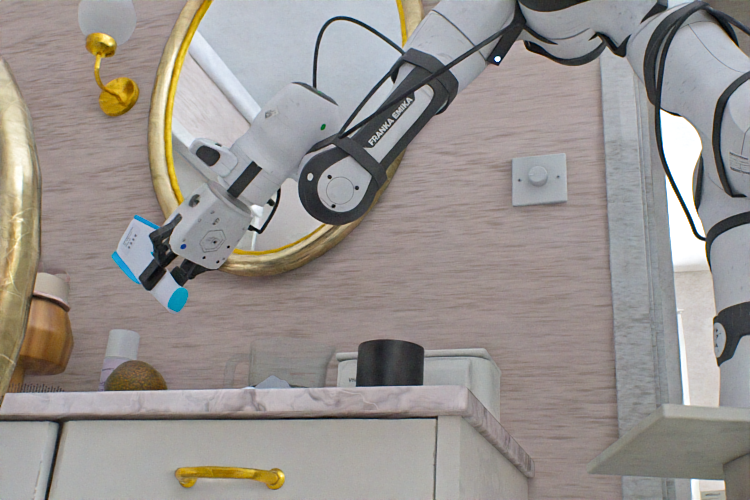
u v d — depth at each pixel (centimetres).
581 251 126.8
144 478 85.7
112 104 167.4
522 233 131.0
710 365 737.6
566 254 127.4
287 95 112.5
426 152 142.1
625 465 92.6
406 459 78.1
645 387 115.2
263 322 139.2
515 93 141.1
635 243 123.5
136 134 164.3
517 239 130.8
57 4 186.7
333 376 131.6
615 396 117.2
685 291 769.0
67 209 162.3
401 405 78.1
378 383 95.2
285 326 137.6
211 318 142.6
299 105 111.9
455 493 75.5
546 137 136.1
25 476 90.2
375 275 136.1
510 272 129.1
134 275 120.4
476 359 106.3
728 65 93.4
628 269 122.1
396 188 141.2
